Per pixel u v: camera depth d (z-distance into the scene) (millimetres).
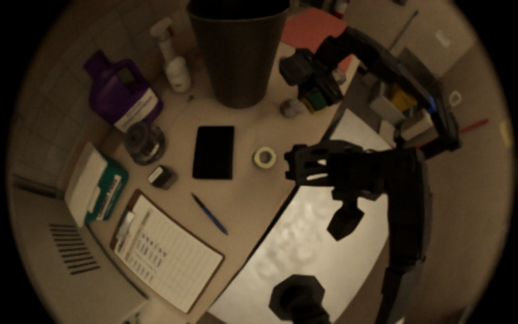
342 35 204
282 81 504
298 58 238
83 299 115
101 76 204
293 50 558
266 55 269
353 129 659
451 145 192
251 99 421
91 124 323
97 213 288
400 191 115
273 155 414
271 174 421
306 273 498
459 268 261
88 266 209
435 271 428
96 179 256
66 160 272
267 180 416
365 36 182
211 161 402
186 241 357
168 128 432
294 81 245
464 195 447
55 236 154
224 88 361
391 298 95
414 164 102
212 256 353
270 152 415
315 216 552
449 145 198
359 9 1034
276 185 415
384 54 173
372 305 705
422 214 91
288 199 1156
